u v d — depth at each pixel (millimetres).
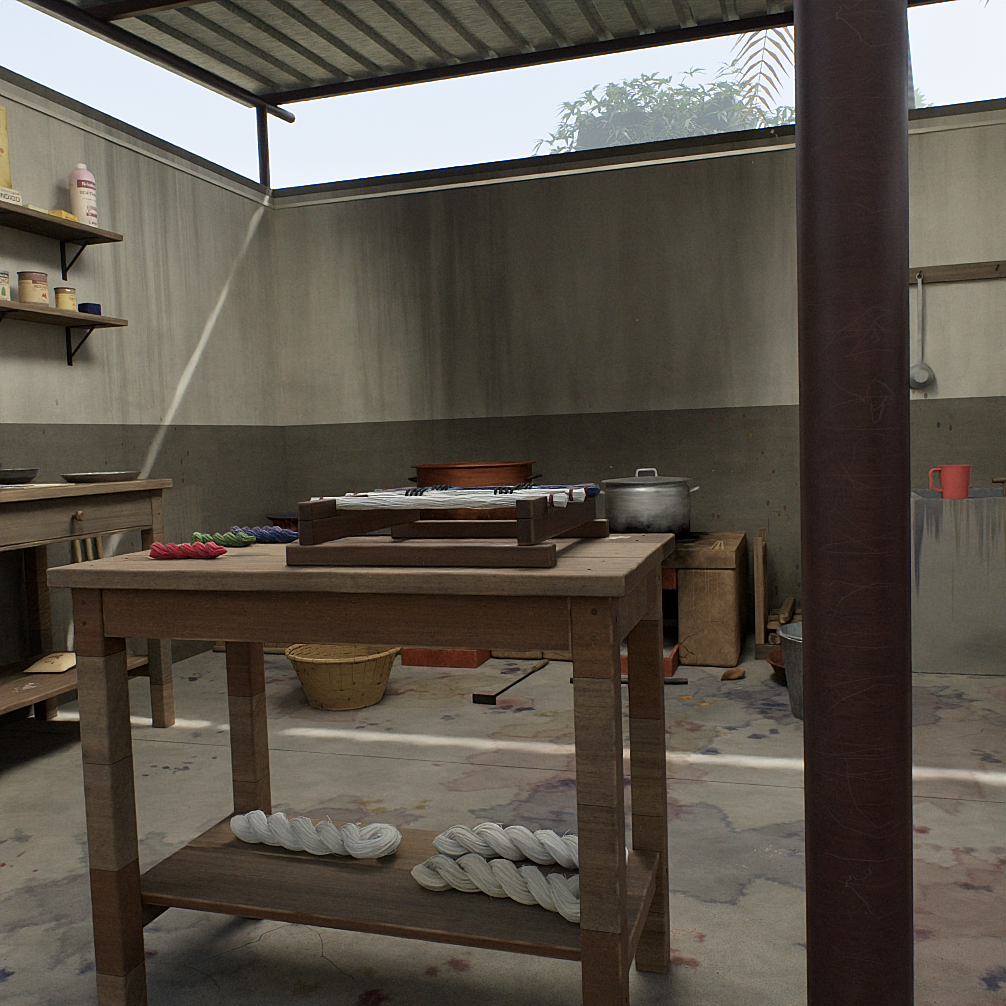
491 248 4694
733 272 4363
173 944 1799
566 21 4418
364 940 1790
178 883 1569
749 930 1780
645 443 4538
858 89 675
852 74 676
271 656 4258
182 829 2345
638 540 1566
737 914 1840
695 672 3718
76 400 3644
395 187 4819
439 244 4772
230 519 4611
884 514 695
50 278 3526
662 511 4007
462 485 4155
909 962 732
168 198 4190
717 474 4449
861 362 688
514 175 4633
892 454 694
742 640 4094
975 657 3533
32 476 3183
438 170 4746
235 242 4682
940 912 1822
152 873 1609
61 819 2435
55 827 2384
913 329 4157
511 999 1586
